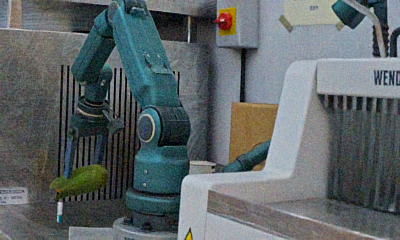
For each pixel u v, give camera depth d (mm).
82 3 1358
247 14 1359
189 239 639
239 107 1171
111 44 1050
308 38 1214
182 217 655
